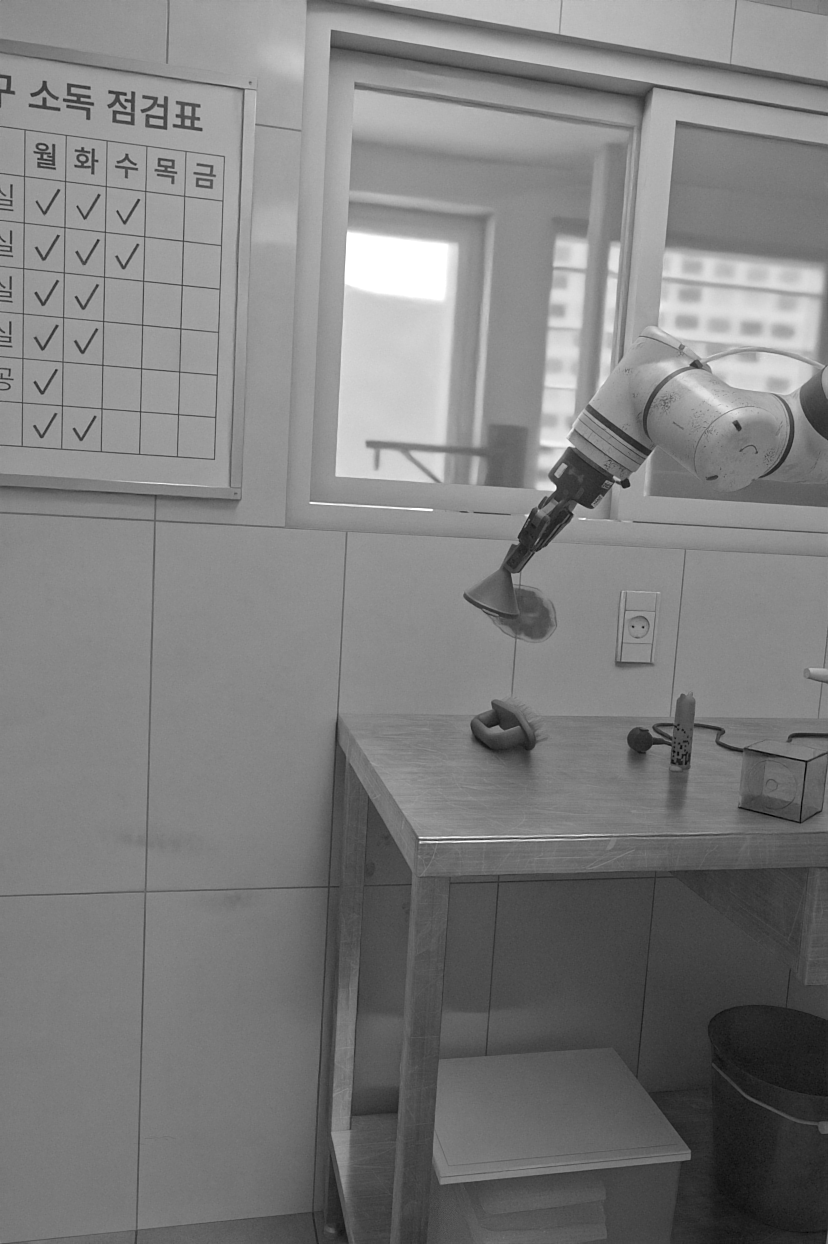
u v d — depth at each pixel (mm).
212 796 1558
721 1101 1485
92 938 1547
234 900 1589
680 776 1307
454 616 1605
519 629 1631
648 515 1686
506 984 1715
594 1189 1375
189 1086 1614
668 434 1089
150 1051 1592
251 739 1560
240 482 1487
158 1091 1604
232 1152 1646
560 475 1202
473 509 1660
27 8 1356
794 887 1168
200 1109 1623
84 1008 1559
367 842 1625
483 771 1274
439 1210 1438
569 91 1602
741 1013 1615
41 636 1470
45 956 1535
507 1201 1345
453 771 1266
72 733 1499
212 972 1597
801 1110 1388
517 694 1647
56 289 1400
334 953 1638
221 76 1406
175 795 1545
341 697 1582
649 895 1753
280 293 1479
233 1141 1643
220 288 1447
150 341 1436
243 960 1605
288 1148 1667
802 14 1597
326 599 1556
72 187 1387
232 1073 1627
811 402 1076
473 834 1021
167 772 1538
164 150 1406
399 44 1499
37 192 1378
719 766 1375
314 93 1471
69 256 1398
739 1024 1614
